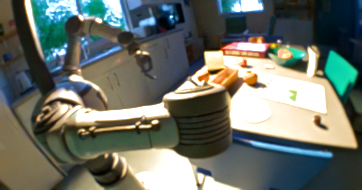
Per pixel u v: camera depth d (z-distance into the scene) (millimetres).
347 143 193
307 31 2114
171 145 163
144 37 1993
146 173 817
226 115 159
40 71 267
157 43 2020
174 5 2981
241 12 3151
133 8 2103
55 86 315
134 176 532
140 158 1247
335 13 1539
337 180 484
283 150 221
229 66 832
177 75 2619
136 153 1312
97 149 161
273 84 541
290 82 520
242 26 3125
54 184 941
